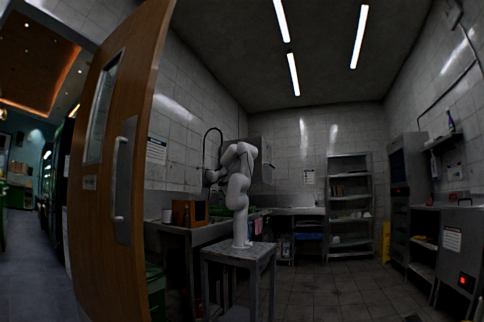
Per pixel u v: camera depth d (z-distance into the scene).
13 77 1.617
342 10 1.417
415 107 1.777
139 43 0.638
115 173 0.492
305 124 3.659
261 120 4.064
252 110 4.009
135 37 0.671
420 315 0.743
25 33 1.034
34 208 3.757
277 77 2.801
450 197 1.018
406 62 1.769
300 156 3.620
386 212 2.759
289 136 3.764
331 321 1.215
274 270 1.119
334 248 3.064
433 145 1.241
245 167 1.107
